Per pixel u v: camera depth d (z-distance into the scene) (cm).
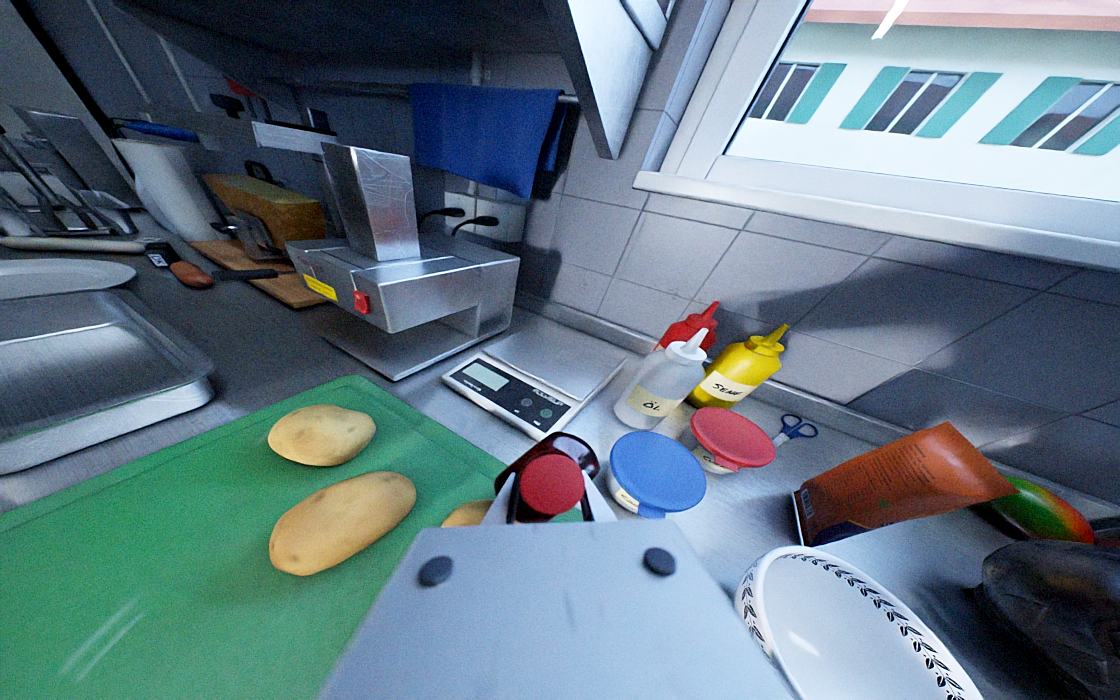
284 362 39.5
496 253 44.9
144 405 27.0
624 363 48.5
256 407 32.6
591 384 40.0
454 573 5.4
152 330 36.0
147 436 27.8
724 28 37.2
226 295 52.1
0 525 19.8
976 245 29.7
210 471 24.8
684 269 47.1
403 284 30.4
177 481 23.8
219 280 43.5
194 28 55.6
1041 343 32.1
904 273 34.6
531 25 33.3
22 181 65.3
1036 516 31.3
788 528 29.9
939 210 35.9
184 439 28.1
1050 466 37.2
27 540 19.3
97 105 154.2
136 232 90.9
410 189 31.7
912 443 23.4
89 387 31.3
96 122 155.5
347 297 33.6
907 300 35.8
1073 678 19.6
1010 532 33.8
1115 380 30.9
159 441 27.6
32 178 54.4
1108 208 30.2
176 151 60.1
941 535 32.0
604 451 34.8
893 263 34.7
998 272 31.0
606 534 6.3
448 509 25.2
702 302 48.5
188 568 19.4
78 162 92.9
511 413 35.5
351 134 69.4
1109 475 34.9
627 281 53.3
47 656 15.5
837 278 38.0
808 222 36.6
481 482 27.8
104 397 30.6
